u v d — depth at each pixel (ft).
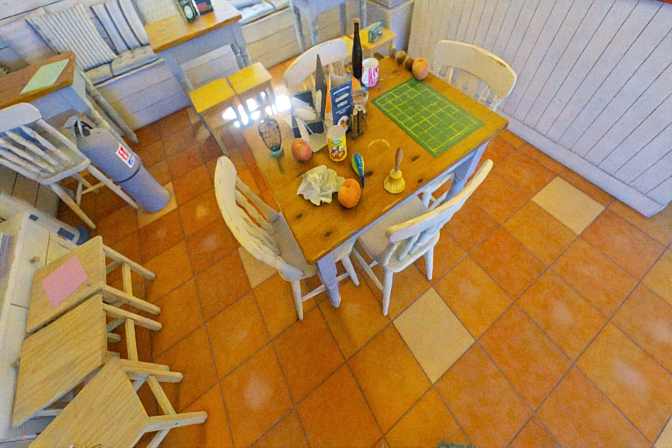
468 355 4.070
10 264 3.843
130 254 5.839
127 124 8.309
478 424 3.610
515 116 6.384
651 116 4.360
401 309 4.556
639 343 3.914
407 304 4.591
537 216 5.250
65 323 3.519
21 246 4.102
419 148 3.170
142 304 4.588
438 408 3.754
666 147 4.367
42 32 6.650
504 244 5.003
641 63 4.196
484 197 5.637
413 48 8.297
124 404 2.911
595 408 3.568
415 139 3.252
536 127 6.064
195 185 6.823
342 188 2.666
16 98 5.150
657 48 3.985
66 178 7.571
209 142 7.762
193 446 3.824
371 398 3.905
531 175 5.819
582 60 4.816
